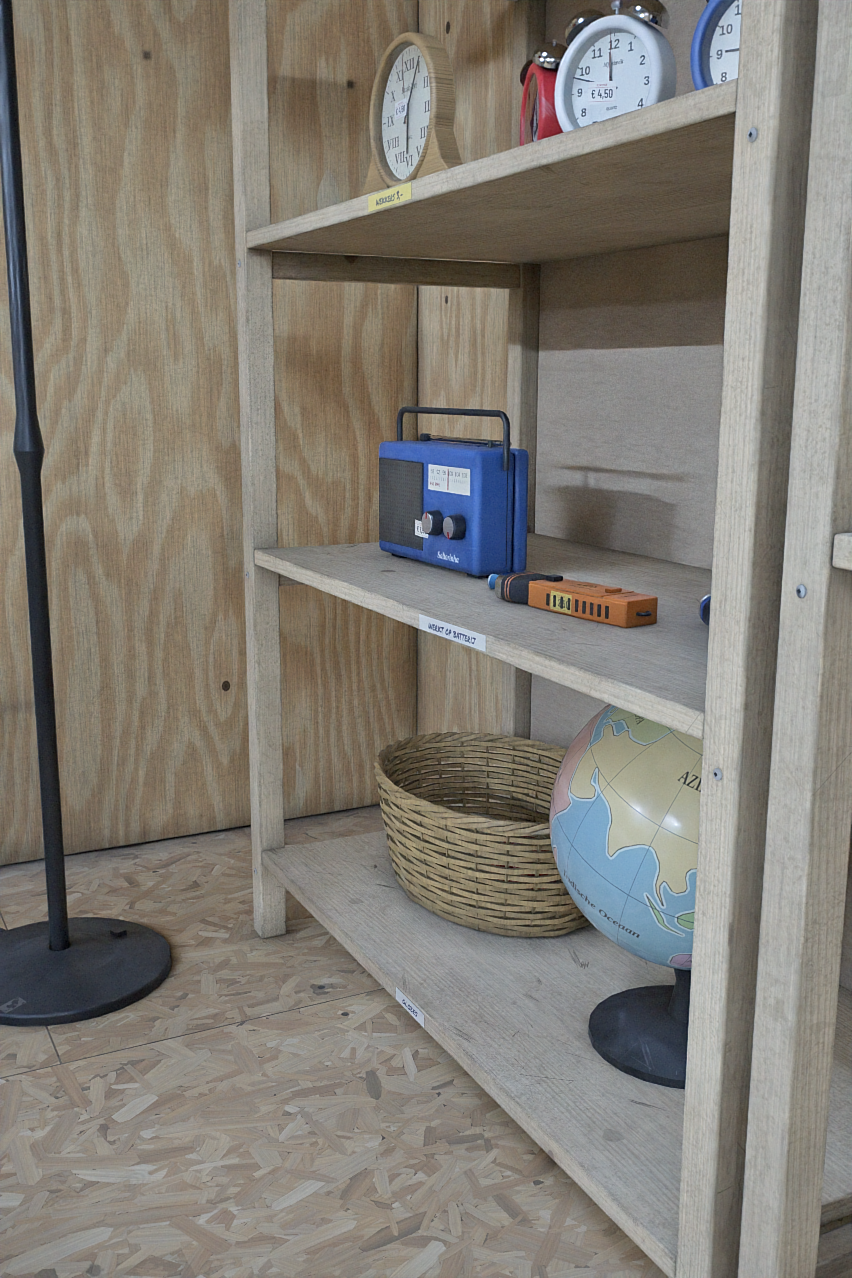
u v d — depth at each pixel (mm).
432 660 2009
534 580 1103
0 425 1697
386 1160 1137
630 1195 902
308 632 1962
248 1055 1313
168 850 1883
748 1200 757
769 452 695
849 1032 1129
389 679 2043
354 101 1835
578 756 1041
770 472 698
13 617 1753
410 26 1852
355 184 1859
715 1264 801
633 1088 1038
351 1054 1315
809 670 669
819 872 692
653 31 941
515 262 1559
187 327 1787
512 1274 992
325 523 1940
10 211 1304
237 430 1848
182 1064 1295
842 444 640
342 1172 1119
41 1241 1028
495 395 1755
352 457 1940
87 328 1725
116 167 1702
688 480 1358
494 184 940
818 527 654
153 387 1781
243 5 1357
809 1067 718
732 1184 794
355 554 1439
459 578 1267
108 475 1775
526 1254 1015
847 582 660
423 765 1564
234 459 1855
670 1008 1109
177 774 1907
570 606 1060
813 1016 712
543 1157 1142
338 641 1988
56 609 1778
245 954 1543
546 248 1393
